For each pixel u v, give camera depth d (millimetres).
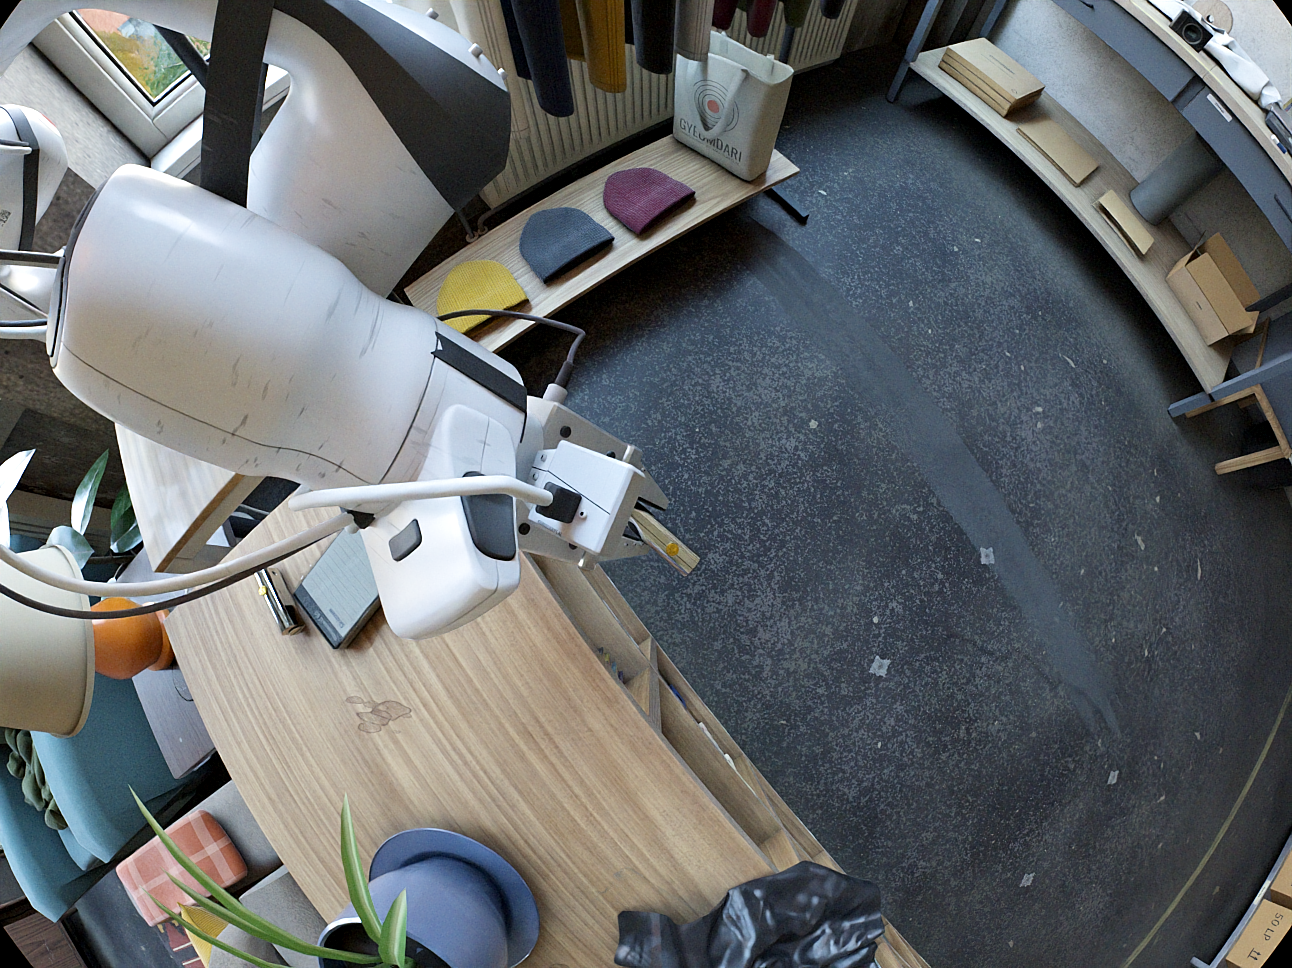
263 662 346
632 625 1038
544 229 1111
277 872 363
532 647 352
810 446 1195
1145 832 887
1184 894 785
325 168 132
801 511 1160
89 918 763
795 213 1343
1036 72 1300
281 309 110
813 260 1320
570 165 1340
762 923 276
